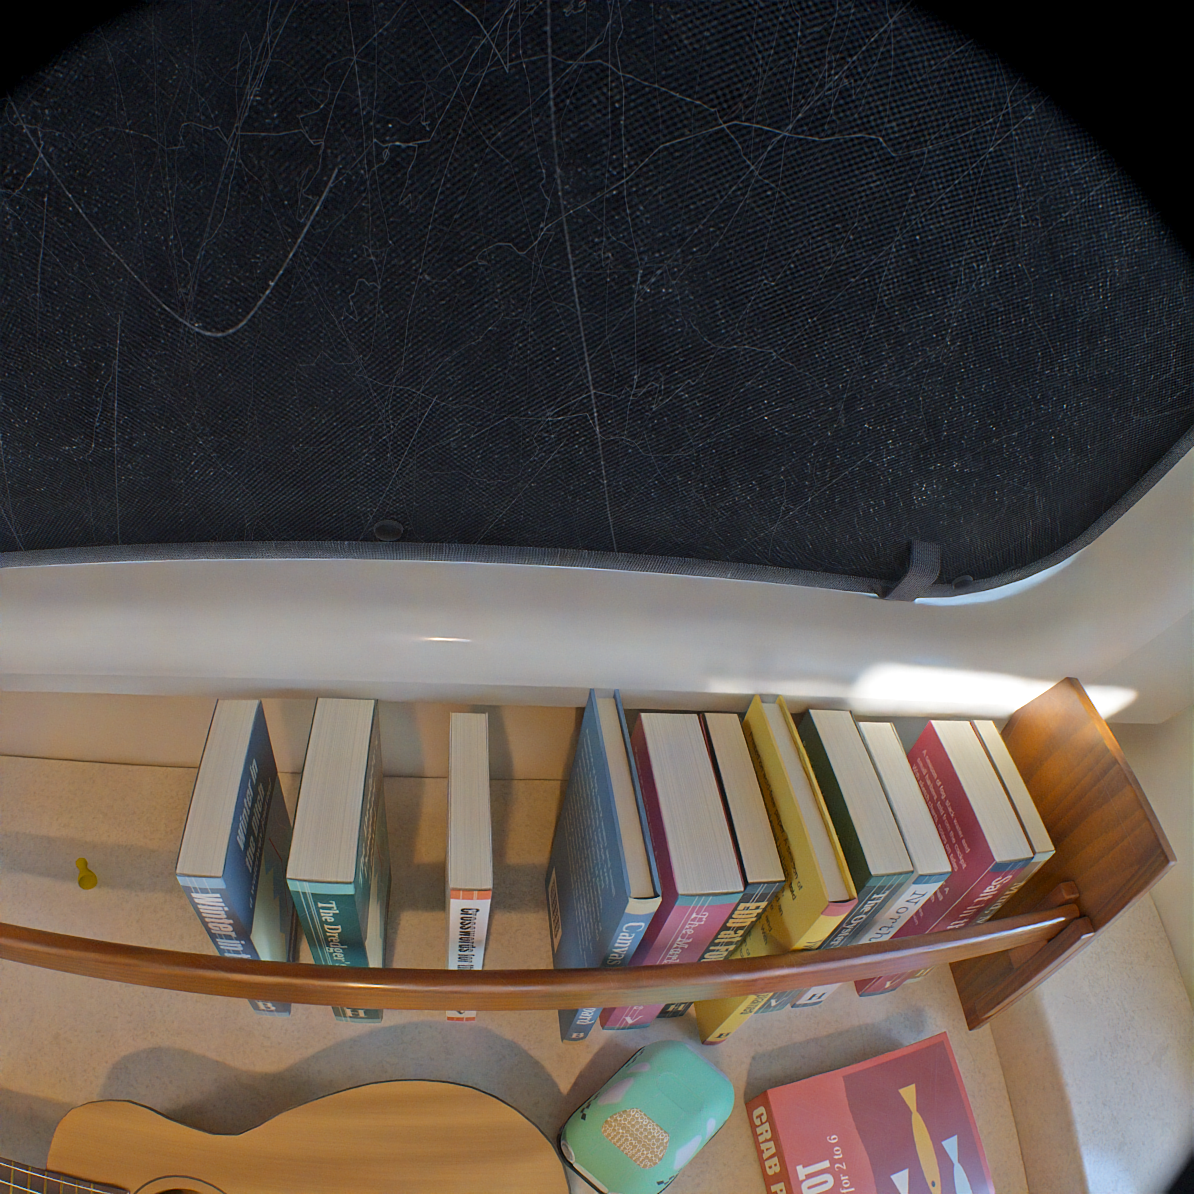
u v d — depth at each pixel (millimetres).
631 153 169
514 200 187
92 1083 354
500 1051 418
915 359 234
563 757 562
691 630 373
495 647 361
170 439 278
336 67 135
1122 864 310
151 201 167
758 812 348
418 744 542
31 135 125
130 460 286
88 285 193
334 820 317
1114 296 174
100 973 286
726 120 153
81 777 519
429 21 124
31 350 213
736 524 348
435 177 178
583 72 142
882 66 121
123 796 513
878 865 324
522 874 512
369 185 178
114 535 338
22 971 395
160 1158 281
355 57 133
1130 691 398
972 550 356
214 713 357
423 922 477
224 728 350
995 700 409
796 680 385
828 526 345
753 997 370
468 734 371
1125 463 266
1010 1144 364
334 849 307
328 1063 398
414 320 234
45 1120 326
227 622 344
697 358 249
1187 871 416
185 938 441
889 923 363
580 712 527
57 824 484
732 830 341
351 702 367
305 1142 305
